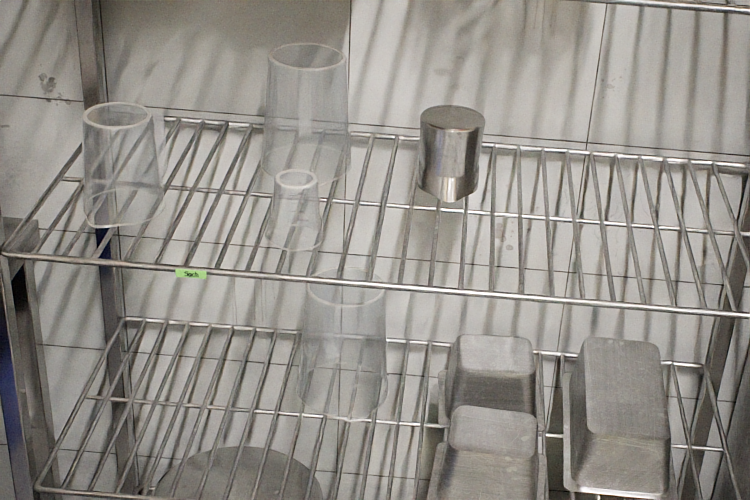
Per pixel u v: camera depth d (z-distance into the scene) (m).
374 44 1.924
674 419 2.280
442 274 2.139
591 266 2.116
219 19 1.915
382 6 1.891
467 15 1.892
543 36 1.903
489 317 2.181
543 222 2.075
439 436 2.328
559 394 2.263
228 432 2.348
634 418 1.849
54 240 2.141
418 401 2.287
